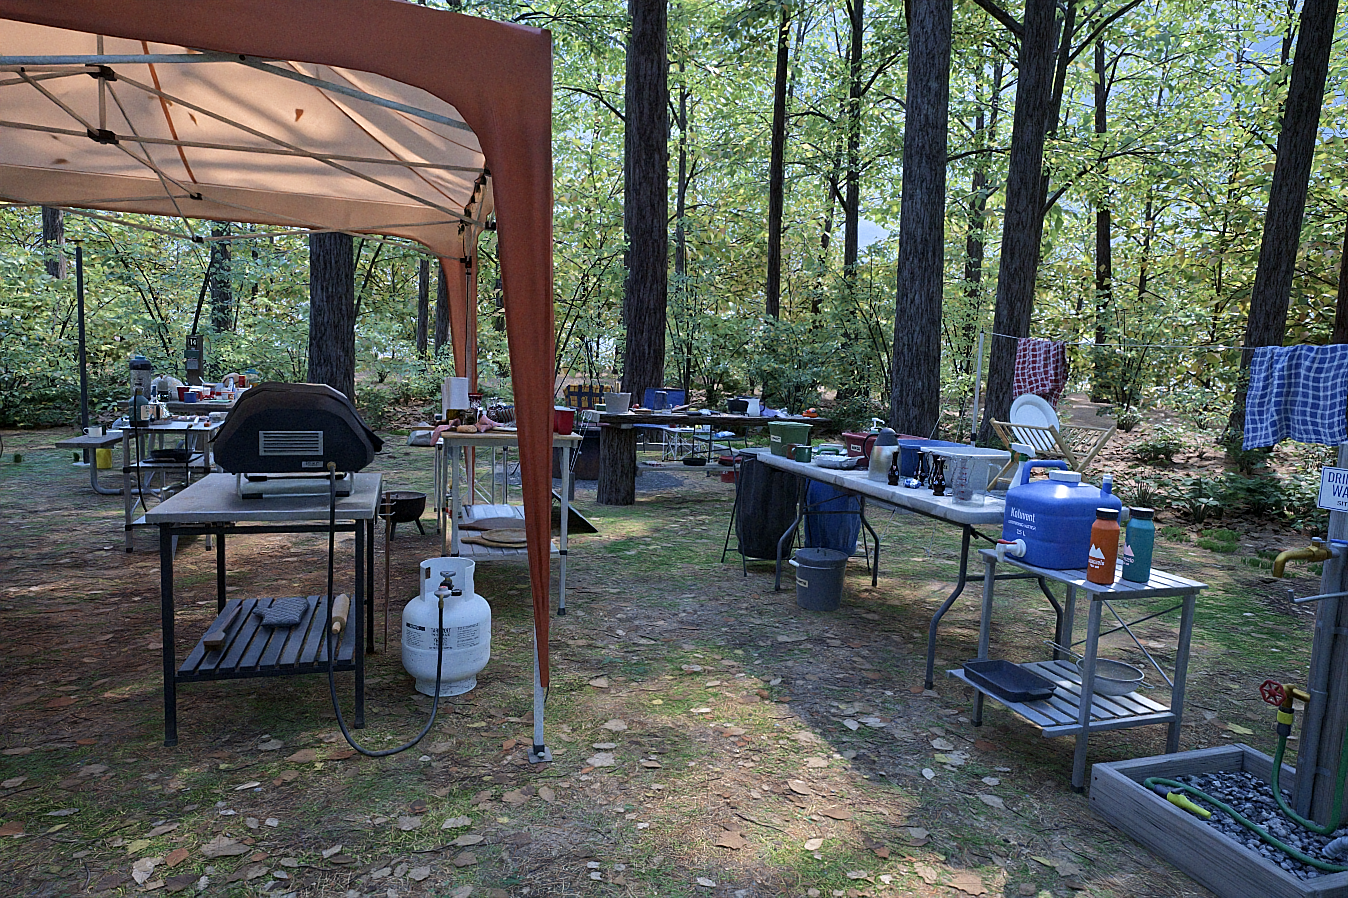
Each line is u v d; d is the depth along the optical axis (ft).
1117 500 8.418
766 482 15.356
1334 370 9.597
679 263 101.529
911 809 7.375
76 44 11.797
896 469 11.129
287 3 6.567
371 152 14.520
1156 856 6.811
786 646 11.566
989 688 8.429
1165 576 8.200
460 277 16.763
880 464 11.447
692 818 7.069
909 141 27.406
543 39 7.250
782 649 11.439
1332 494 6.890
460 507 14.490
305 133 13.805
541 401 7.577
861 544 18.682
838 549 15.986
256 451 8.192
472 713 8.945
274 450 8.256
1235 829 6.821
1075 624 13.242
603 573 15.130
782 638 11.898
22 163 14.011
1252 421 10.511
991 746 8.699
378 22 6.796
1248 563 18.313
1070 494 8.290
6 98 12.485
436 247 16.556
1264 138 98.902
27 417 34.649
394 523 17.065
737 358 59.395
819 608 13.359
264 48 6.559
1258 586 16.344
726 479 27.738
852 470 12.668
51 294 44.697
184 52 12.131
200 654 8.319
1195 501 23.856
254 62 6.658
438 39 6.964
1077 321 121.943
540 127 7.322
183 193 15.032
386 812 6.967
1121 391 64.959
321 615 9.705
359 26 6.749
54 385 45.938
